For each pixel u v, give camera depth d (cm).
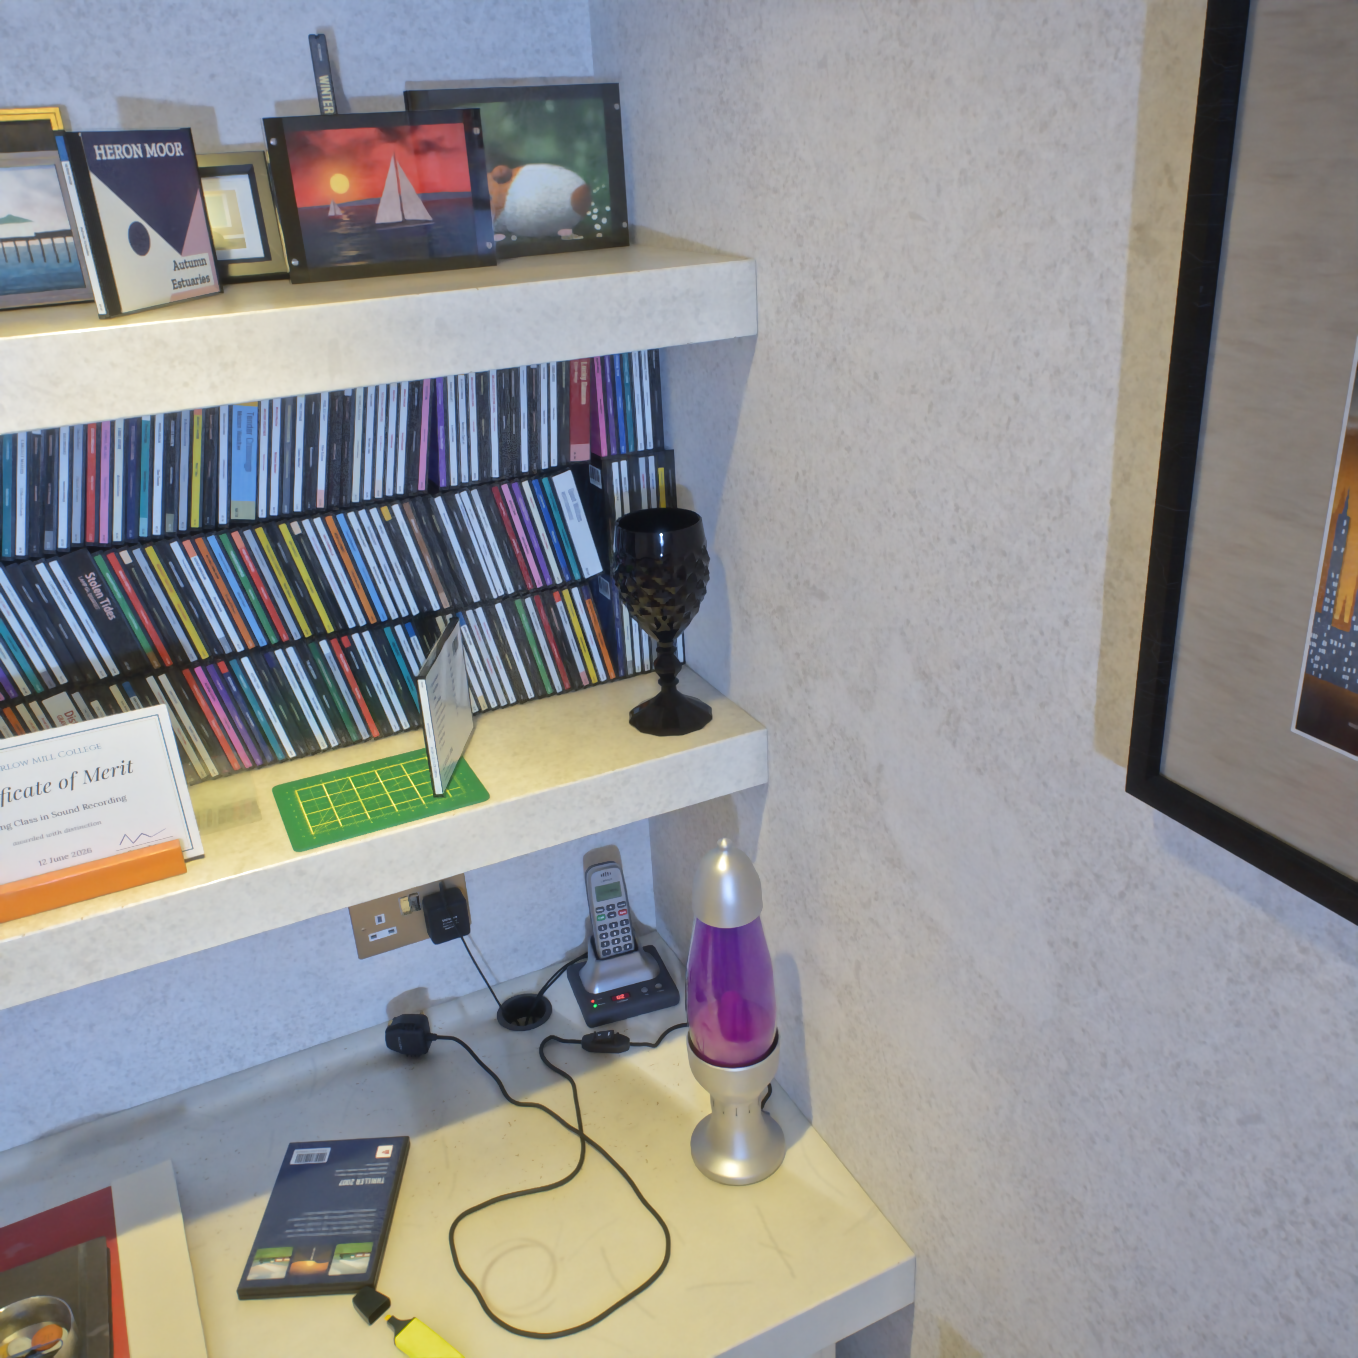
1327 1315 71.0
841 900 115.3
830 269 92.8
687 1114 136.4
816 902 120.4
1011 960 92.0
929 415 85.8
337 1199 126.1
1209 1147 76.9
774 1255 118.8
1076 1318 95.2
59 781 95.9
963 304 79.8
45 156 94.5
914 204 82.0
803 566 107.2
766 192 98.6
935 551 88.9
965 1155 105.1
